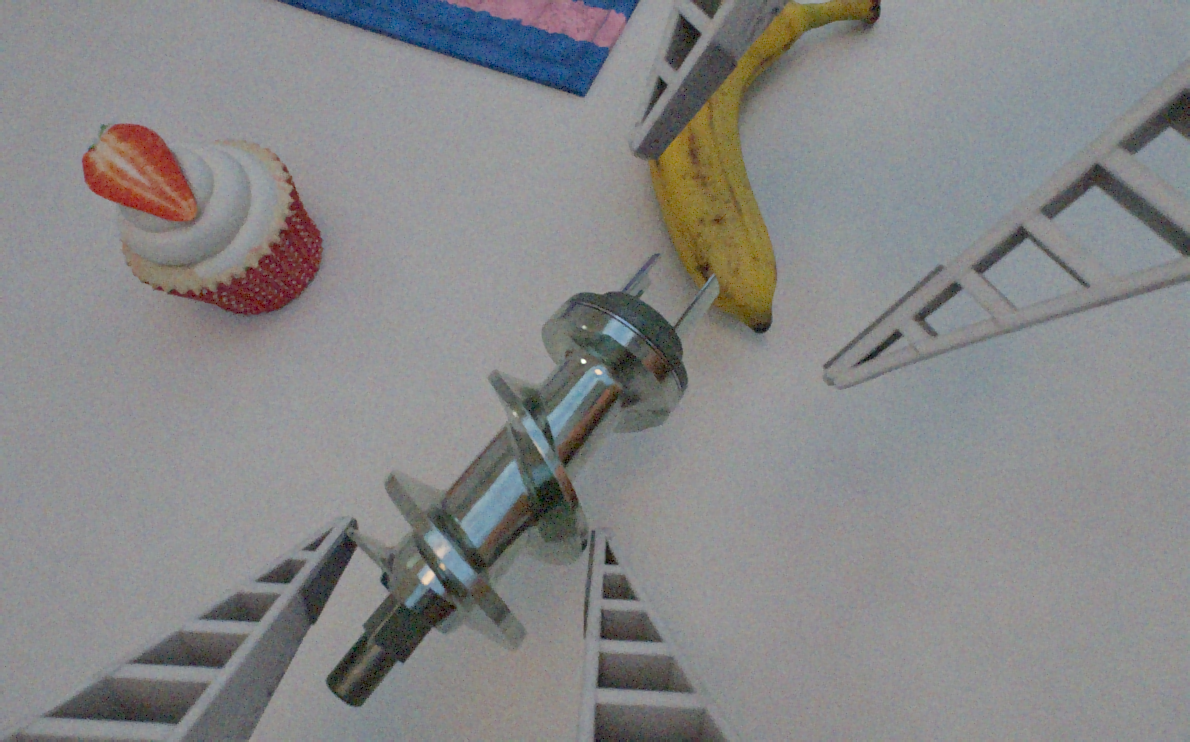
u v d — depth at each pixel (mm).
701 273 229
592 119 284
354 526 151
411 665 217
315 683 218
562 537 142
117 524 242
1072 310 87
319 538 144
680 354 164
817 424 232
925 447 227
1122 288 83
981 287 94
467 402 246
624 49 296
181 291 228
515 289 260
